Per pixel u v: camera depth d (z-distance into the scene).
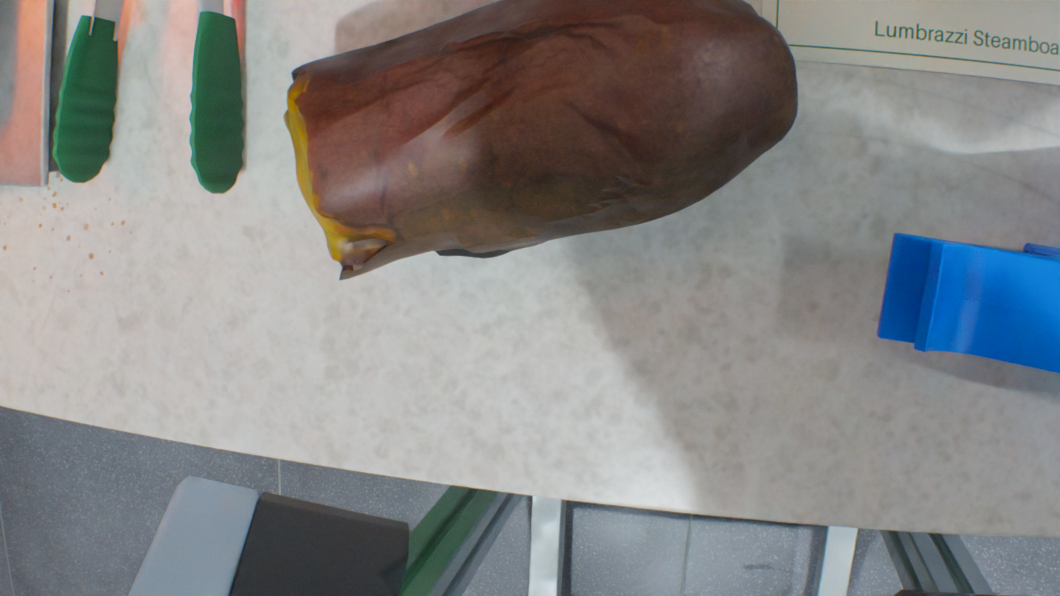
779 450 0.263
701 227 0.259
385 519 0.053
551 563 1.016
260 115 0.284
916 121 0.240
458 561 0.548
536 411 0.278
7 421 1.352
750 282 0.258
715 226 0.258
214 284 0.297
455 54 0.214
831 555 0.942
